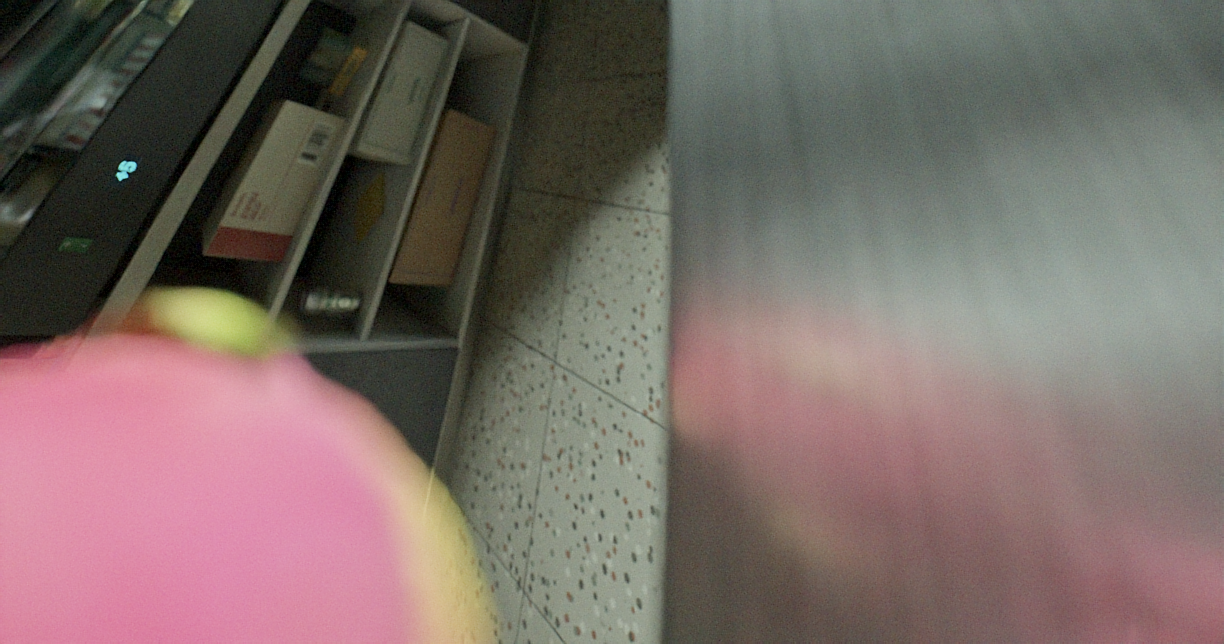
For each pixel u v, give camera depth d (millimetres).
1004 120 56
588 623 634
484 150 1318
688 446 64
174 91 771
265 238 849
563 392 870
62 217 625
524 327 1027
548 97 1428
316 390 769
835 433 53
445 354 973
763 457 57
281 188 892
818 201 68
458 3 1295
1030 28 59
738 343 66
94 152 671
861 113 70
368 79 1066
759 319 66
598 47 1366
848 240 63
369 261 1020
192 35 814
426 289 1223
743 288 70
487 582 776
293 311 951
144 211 697
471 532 852
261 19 915
